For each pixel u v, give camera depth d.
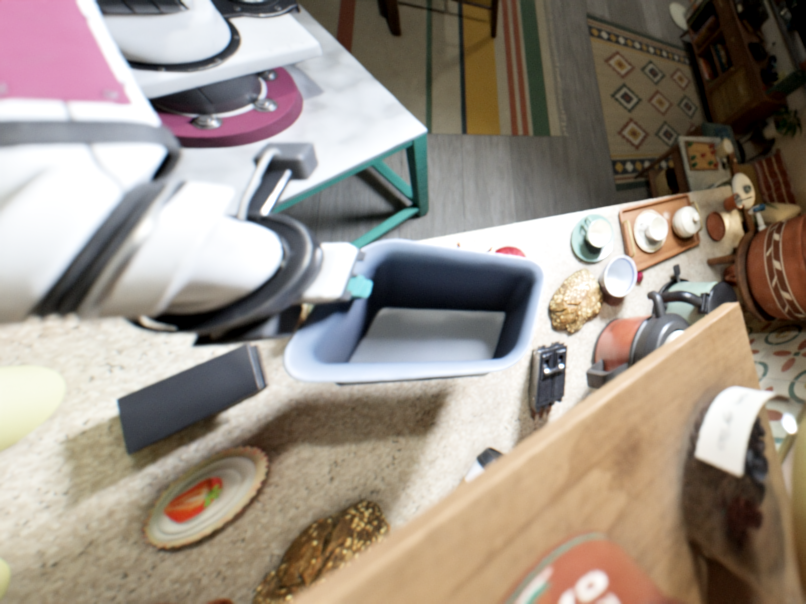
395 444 0.416
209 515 0.294
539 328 0.582
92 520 0.281
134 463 0.302
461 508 0.130
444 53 1.369
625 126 1.982
